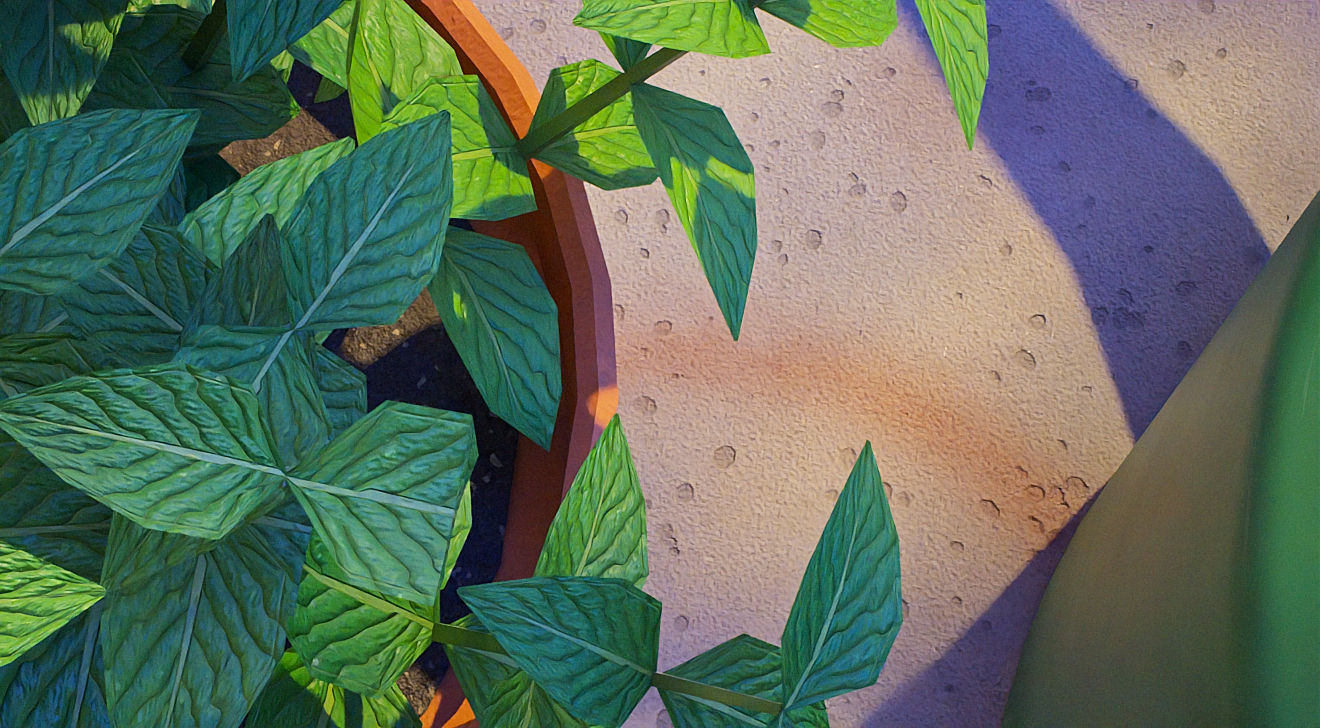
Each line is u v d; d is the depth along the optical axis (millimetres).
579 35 669
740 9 407
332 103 500
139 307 337
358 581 291
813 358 645
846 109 664
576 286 464
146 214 304
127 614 317
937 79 667
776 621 625
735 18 404
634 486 405
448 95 429
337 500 293
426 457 294
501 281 458
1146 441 556
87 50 388
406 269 315
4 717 378
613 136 453
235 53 377
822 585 363
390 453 294
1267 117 665
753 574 629
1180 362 646
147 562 307
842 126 663
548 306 459
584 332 461
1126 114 665
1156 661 474
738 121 663
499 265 458
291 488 293
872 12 428
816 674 366
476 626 421
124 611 317
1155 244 655
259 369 311
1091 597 542
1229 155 662
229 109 434
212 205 369
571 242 466
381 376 484
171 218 393
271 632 321
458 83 431
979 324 648
